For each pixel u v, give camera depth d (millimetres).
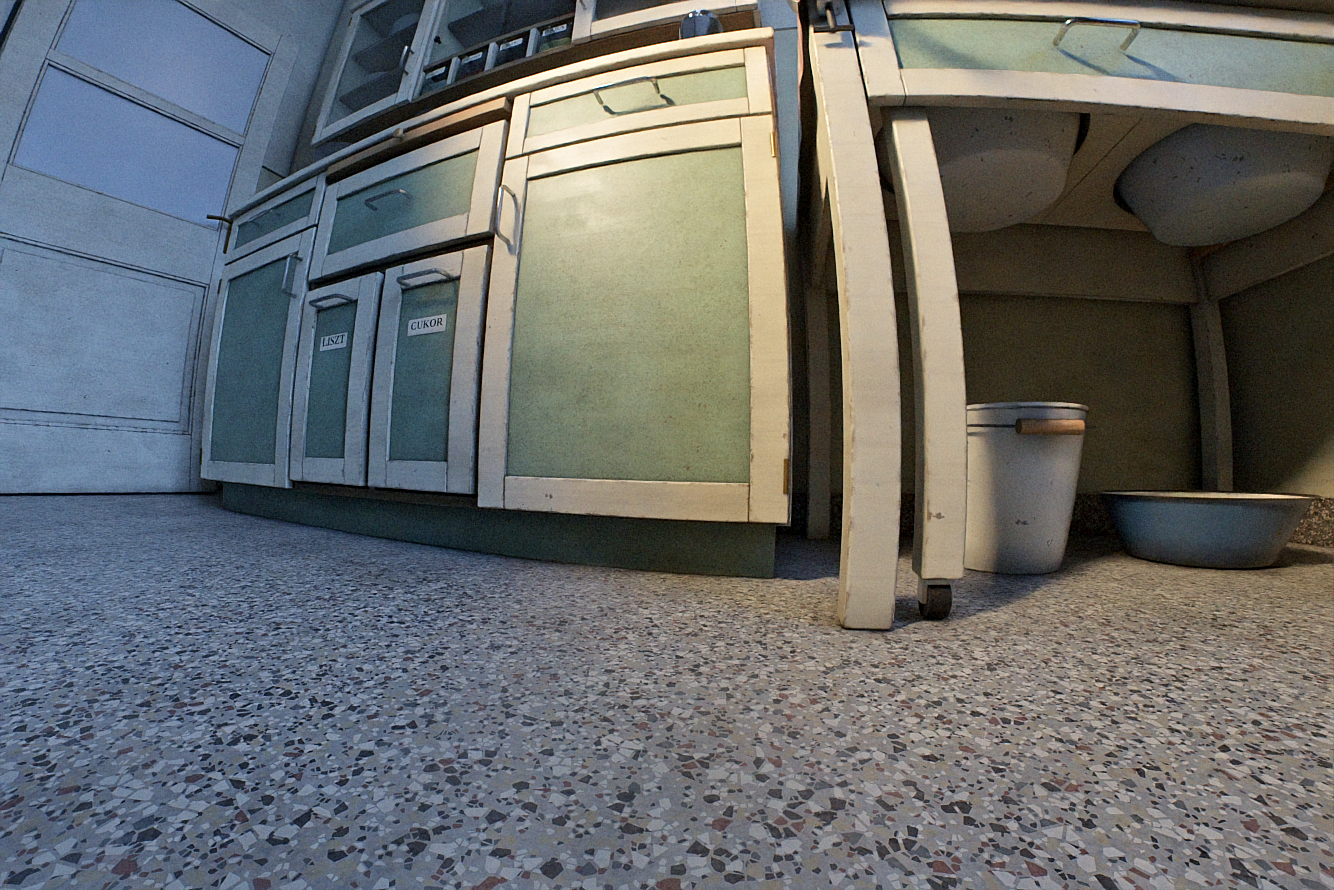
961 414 403
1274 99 270
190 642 268
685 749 224
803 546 893
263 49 1337
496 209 671
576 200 681
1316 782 103
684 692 293
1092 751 170
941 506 405
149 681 203
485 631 392
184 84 1120
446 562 665
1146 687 215
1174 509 488
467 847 142
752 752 219
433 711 245
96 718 156
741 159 611
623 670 328
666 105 648
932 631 382
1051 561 548
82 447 981
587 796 182
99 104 901
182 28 1060
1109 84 334
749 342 598
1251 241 580
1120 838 114
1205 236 536
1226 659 222
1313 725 133
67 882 77
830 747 218
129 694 184
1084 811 133
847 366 425
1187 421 784
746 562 638
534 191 705
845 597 408
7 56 656
